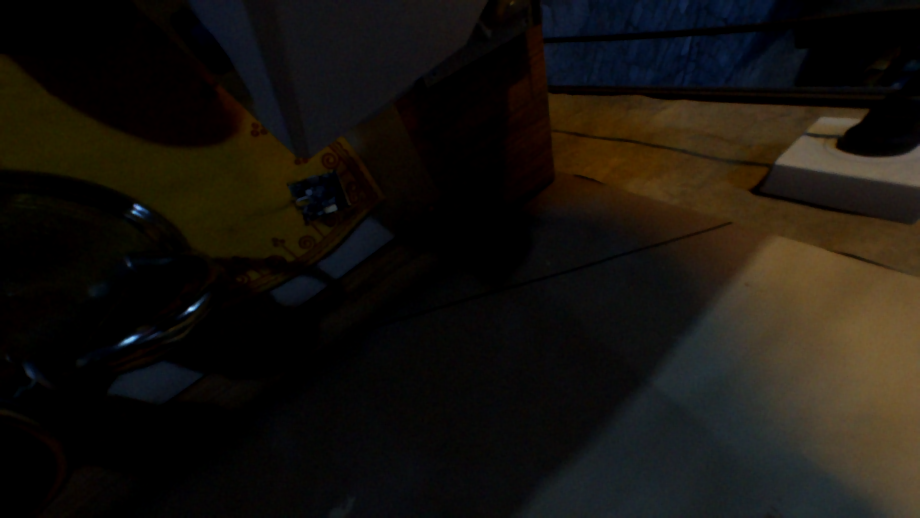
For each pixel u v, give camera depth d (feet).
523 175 1.096
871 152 0.673
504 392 0.697
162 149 0.498
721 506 0.461
